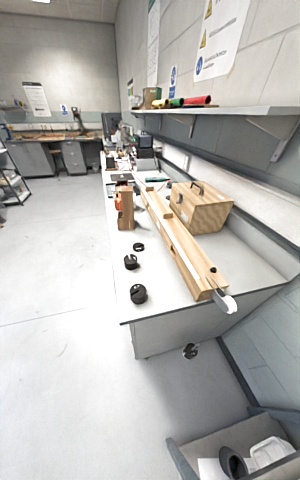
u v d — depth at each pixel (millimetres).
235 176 750
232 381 1048
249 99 667
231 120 773
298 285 596
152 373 1079
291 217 541
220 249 750
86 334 1267
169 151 1435
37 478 770
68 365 1113
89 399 981
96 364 1117
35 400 978
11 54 3085
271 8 539
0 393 1002
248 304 710
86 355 1158
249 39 627
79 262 1872
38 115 3770
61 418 920
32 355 1158
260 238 697
